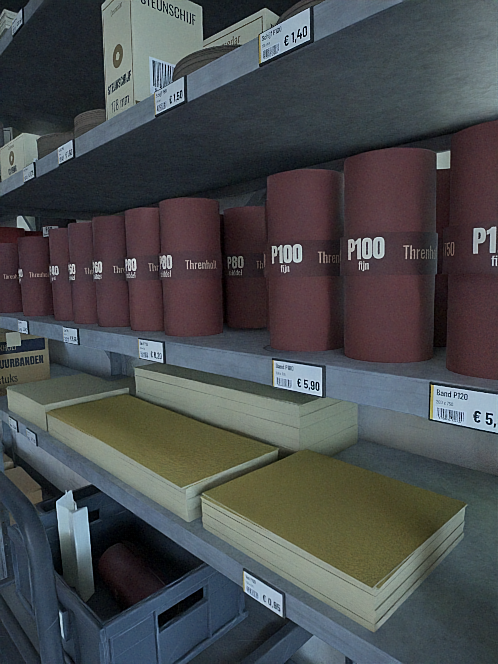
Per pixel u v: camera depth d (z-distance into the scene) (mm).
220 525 605
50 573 489
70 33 967
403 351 425
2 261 1264
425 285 425
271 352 504
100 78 1197
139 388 1168
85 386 1225
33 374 1638
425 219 417
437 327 509
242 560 558
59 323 914
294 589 502
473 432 814
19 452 2835
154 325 735
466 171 353
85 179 1054
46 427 1055
